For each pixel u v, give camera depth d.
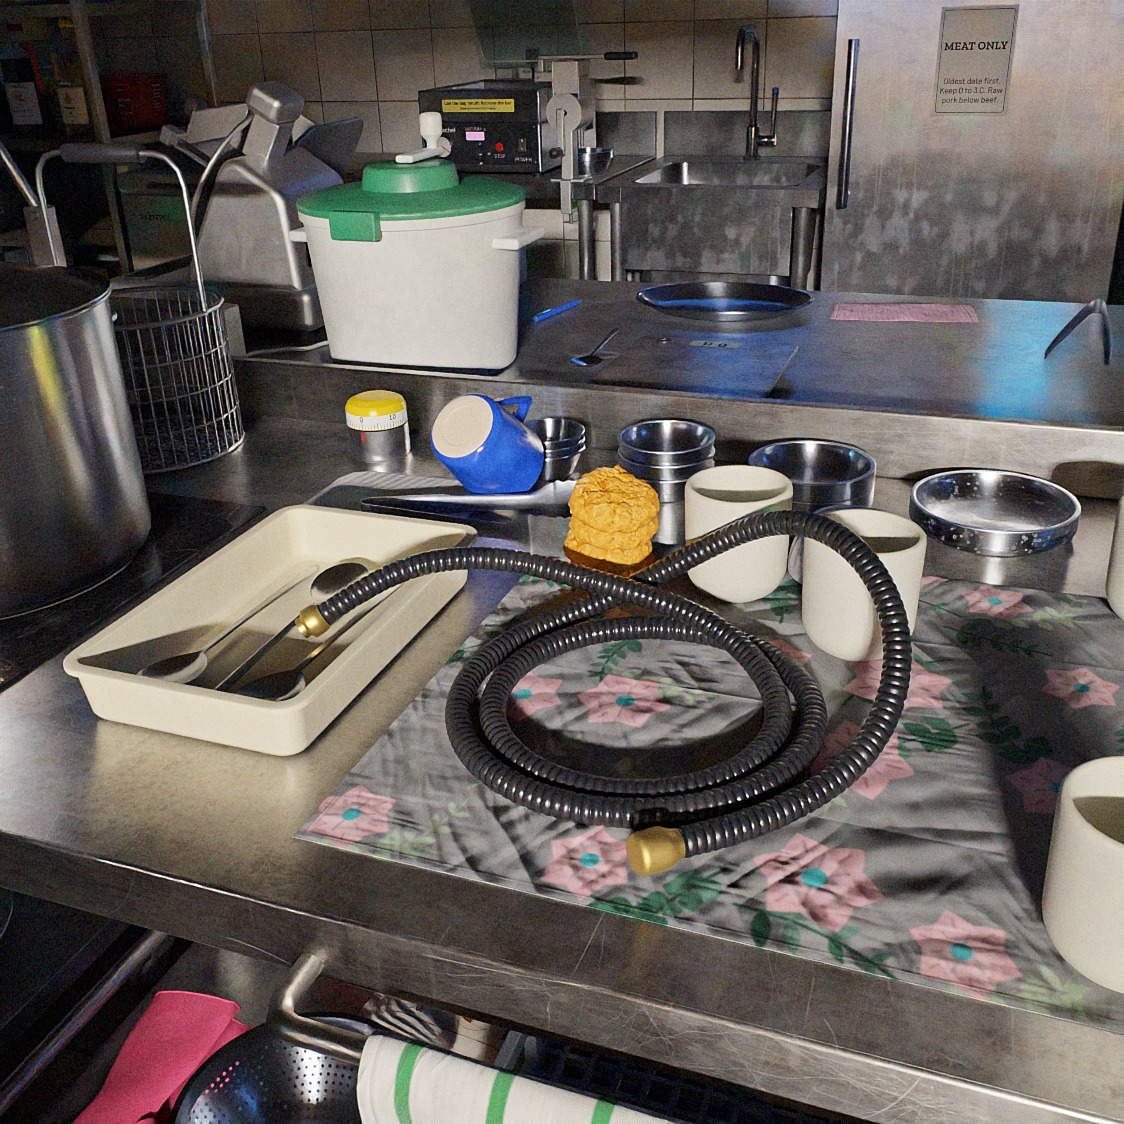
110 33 3.848
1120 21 2.311
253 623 0.884
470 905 0.605
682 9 3.196
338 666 0.739
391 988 0.605
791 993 0.544
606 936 0.581
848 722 0.741
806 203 2.716
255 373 1.317
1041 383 1.351
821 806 0.655
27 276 0.902
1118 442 1.020
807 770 0.697
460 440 1.012
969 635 0.835
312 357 1.559
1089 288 2.532
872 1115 0.522
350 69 3.606
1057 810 0.529
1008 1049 0.512
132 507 0.967
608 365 1.373
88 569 0.924
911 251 2.629
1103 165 2.425
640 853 0.605
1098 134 2.405
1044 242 2.525
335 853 0.645
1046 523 0.989
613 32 3.285
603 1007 0.555
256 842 0.656
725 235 2.817
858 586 0.764
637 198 2.851
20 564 0.883
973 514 1.014
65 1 3.318
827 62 3.123
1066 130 2.422
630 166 3.177
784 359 1.369
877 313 1.655
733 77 3.222
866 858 0.625
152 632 0.828
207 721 0.733
